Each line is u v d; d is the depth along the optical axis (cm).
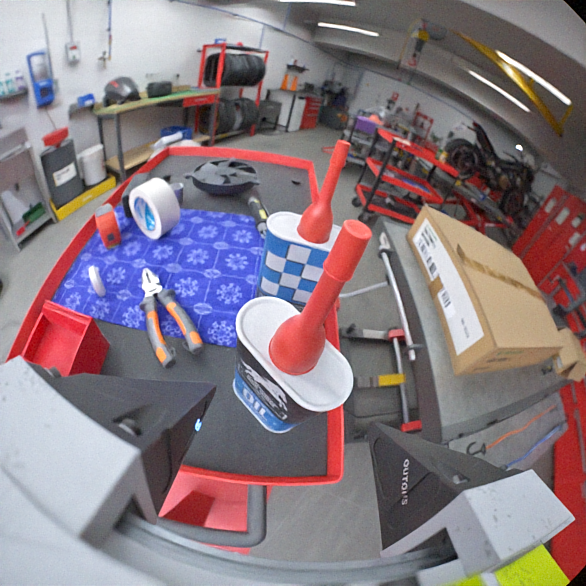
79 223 151.8
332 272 10.0
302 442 27.0
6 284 96.9
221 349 33.2
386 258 70.5
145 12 84.5
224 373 31.2
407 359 131.8
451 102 365.9
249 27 188.7
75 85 97.1
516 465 28.5
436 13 59.7
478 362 39.3
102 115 139.8
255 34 207.8
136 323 32.4
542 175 274.2
